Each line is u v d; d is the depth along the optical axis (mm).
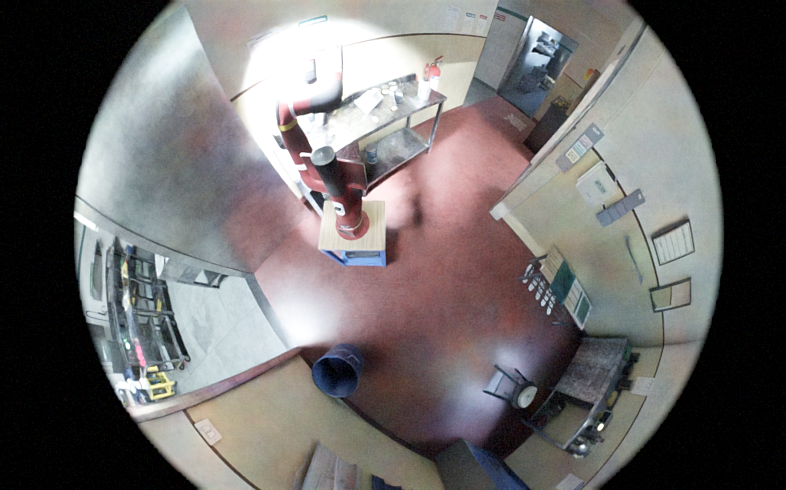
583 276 1246
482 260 1807
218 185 767
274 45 517
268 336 1402
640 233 548
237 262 1284
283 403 684
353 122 1200
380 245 1066
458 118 2523
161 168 351
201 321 1291
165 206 461
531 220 1538
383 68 1187
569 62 1302
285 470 232
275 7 301
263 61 558
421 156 2183
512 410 1231
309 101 438
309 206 1878
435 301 1653
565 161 886
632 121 312
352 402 1266
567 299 1259
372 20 716
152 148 248
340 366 1388
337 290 1628
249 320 1425
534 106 3137
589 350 1139
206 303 1385
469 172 2160
